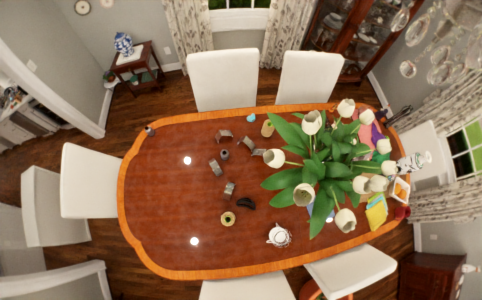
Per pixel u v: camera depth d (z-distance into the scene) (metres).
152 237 0.813
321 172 0.582
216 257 0.803
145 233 0.817
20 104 0.900
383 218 0.862
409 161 0.824
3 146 1.329
